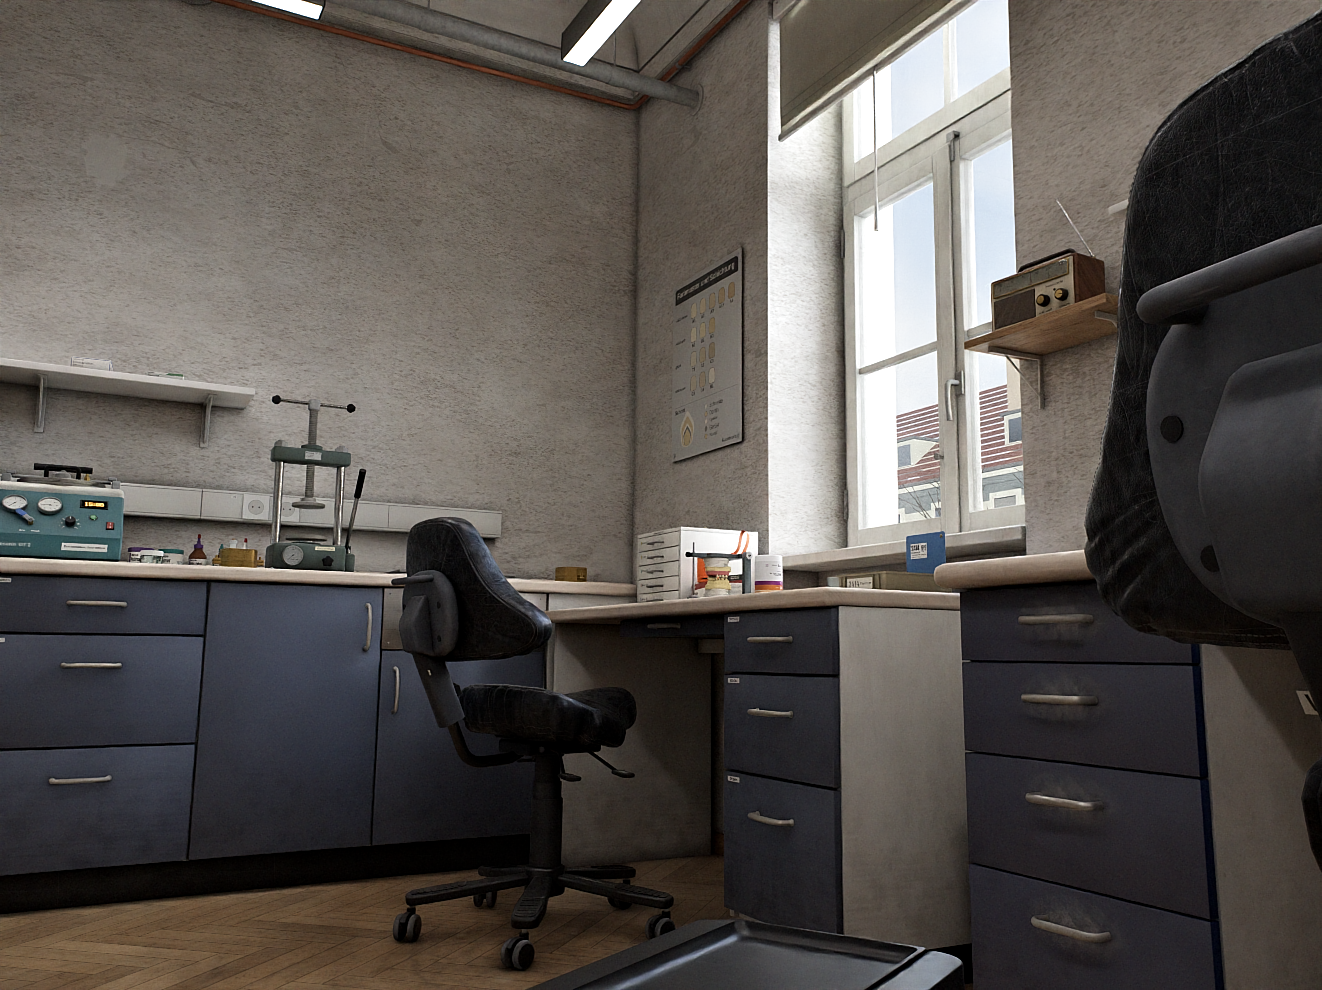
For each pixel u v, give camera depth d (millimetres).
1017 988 1714
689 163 4299
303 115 4047
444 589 2469
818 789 2201
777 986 827
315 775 3161
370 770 3236
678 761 3670
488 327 4291
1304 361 536
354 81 4157
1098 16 2564
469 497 4167
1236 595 552
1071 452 2525
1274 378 547
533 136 4492
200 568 3068
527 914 2365
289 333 3923
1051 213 2637
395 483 4038
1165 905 1502
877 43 3354
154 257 3741
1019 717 1750
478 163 4359
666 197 4452
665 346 4356
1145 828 1537
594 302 4531
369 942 2539
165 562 3485
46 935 2609
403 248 4166
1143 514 728
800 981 841
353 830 3192
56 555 3020
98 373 3393
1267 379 551
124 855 2914
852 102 3885
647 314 4522
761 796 2376
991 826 1784
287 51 4049
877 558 3160
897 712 2253
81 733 2901
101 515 3133
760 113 3857
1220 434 559
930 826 2257
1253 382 558
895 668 2265
